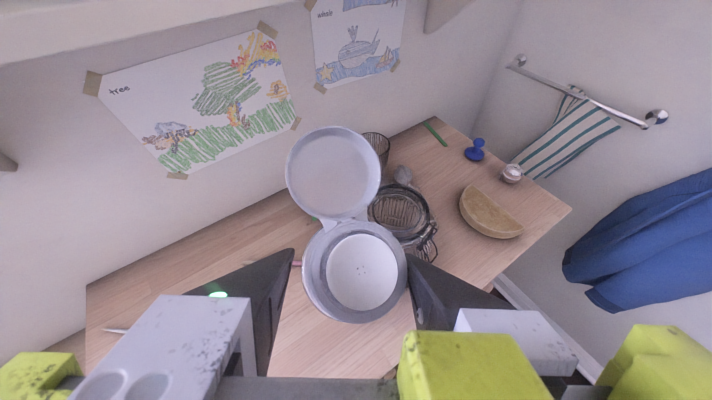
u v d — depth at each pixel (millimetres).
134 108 353
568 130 654
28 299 440
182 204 493
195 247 525
